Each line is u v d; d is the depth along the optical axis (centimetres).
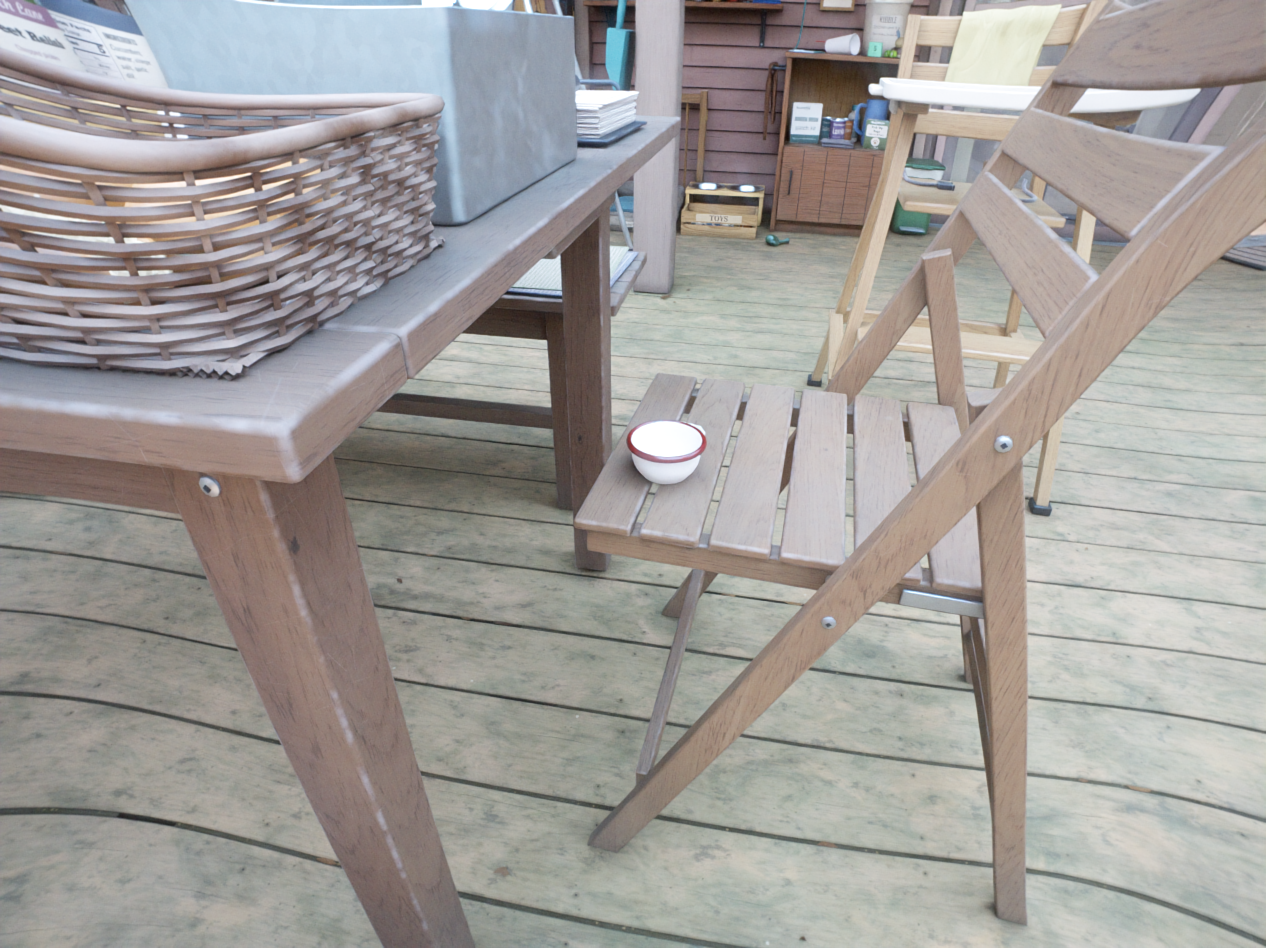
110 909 78.2
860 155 316.3
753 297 260.2
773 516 64.3
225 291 22.0
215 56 37.4
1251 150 33.7
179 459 21.9
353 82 36.9
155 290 21.4
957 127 146.3
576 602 121.4
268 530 33.8
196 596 121.0
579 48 347.6
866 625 117.8
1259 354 223.8
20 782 91.2
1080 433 176.0
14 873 82.6
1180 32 47.1
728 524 63.1
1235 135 515.3
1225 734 99.5
